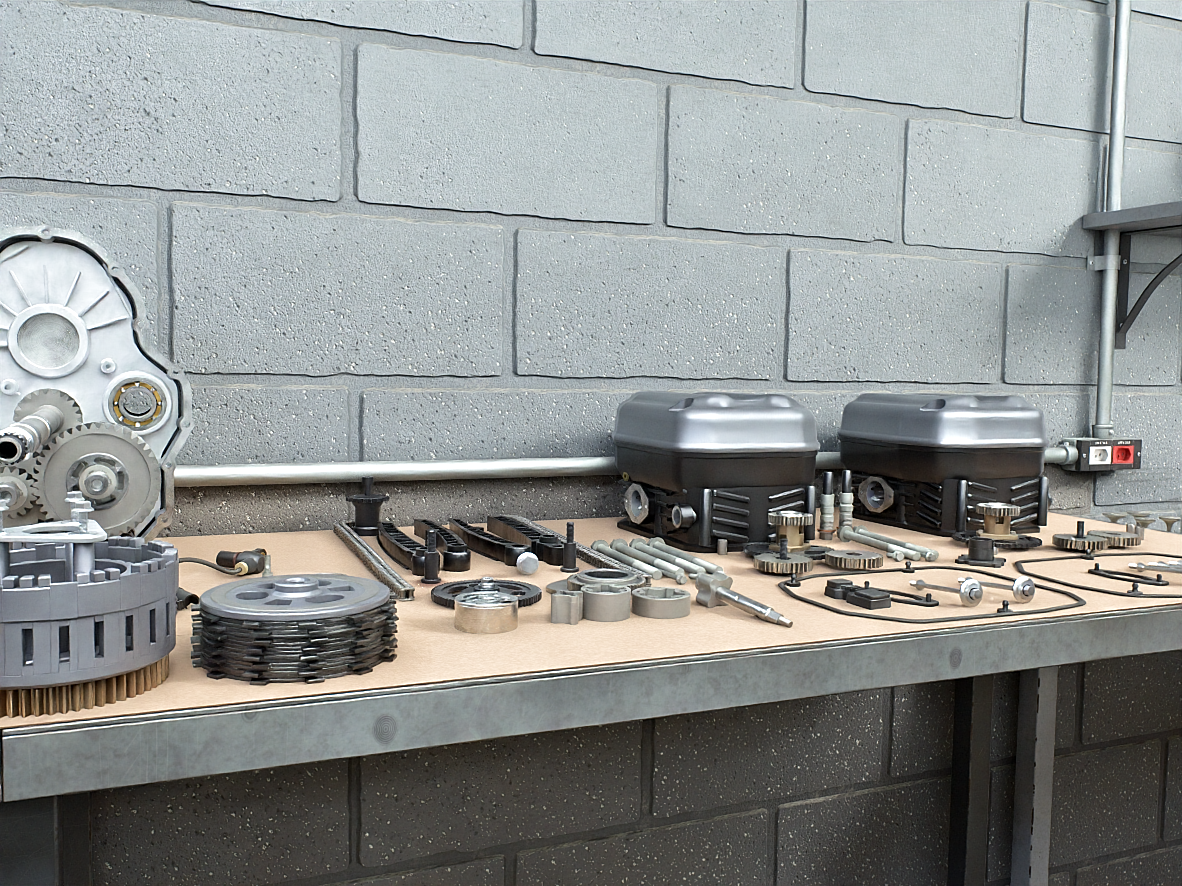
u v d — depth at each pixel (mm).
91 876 1099
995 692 1665
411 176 1246
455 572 993
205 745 603
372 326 1240
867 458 1361
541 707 684
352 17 1207
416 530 1196
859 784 1574
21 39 1079
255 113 1173
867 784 1580
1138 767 1805
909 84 1521
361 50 1213
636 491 1231
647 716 715
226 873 1215
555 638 762
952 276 1575
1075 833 1756
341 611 660
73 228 1109
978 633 828
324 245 1212
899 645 797
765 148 1434
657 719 1426
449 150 1262
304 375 1216
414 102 1242
